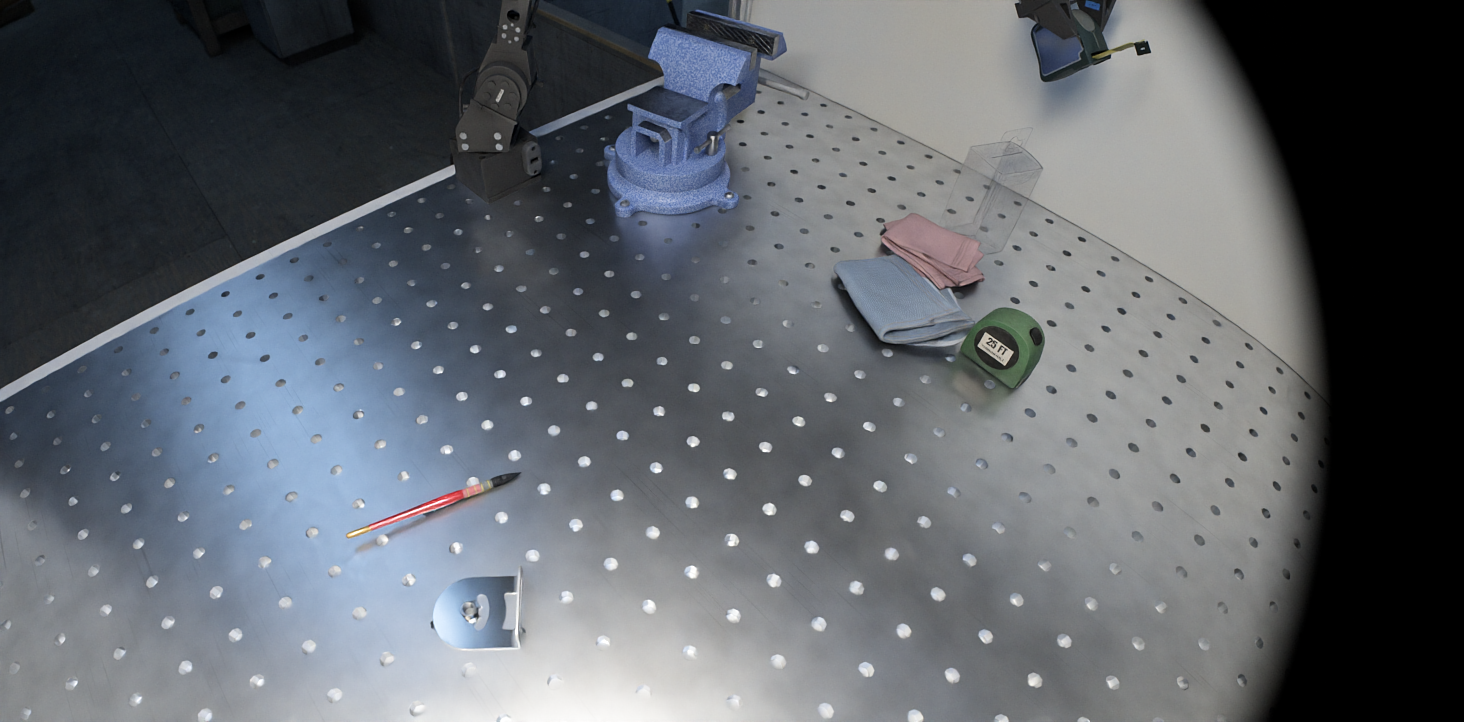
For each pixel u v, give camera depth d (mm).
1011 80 825
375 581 589
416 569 594
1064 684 497
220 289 853
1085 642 516
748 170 960
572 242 871
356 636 559
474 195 950
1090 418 665
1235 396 663
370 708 521
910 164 954
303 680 537
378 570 596
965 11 823
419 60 3289
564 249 863
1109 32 690
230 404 728
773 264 825
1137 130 725
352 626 564
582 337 763
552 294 811
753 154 982
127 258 2418
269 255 896
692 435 670
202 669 544
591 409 713
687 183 873
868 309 740
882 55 960
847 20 974
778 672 523
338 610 574
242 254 2375
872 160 963
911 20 892
